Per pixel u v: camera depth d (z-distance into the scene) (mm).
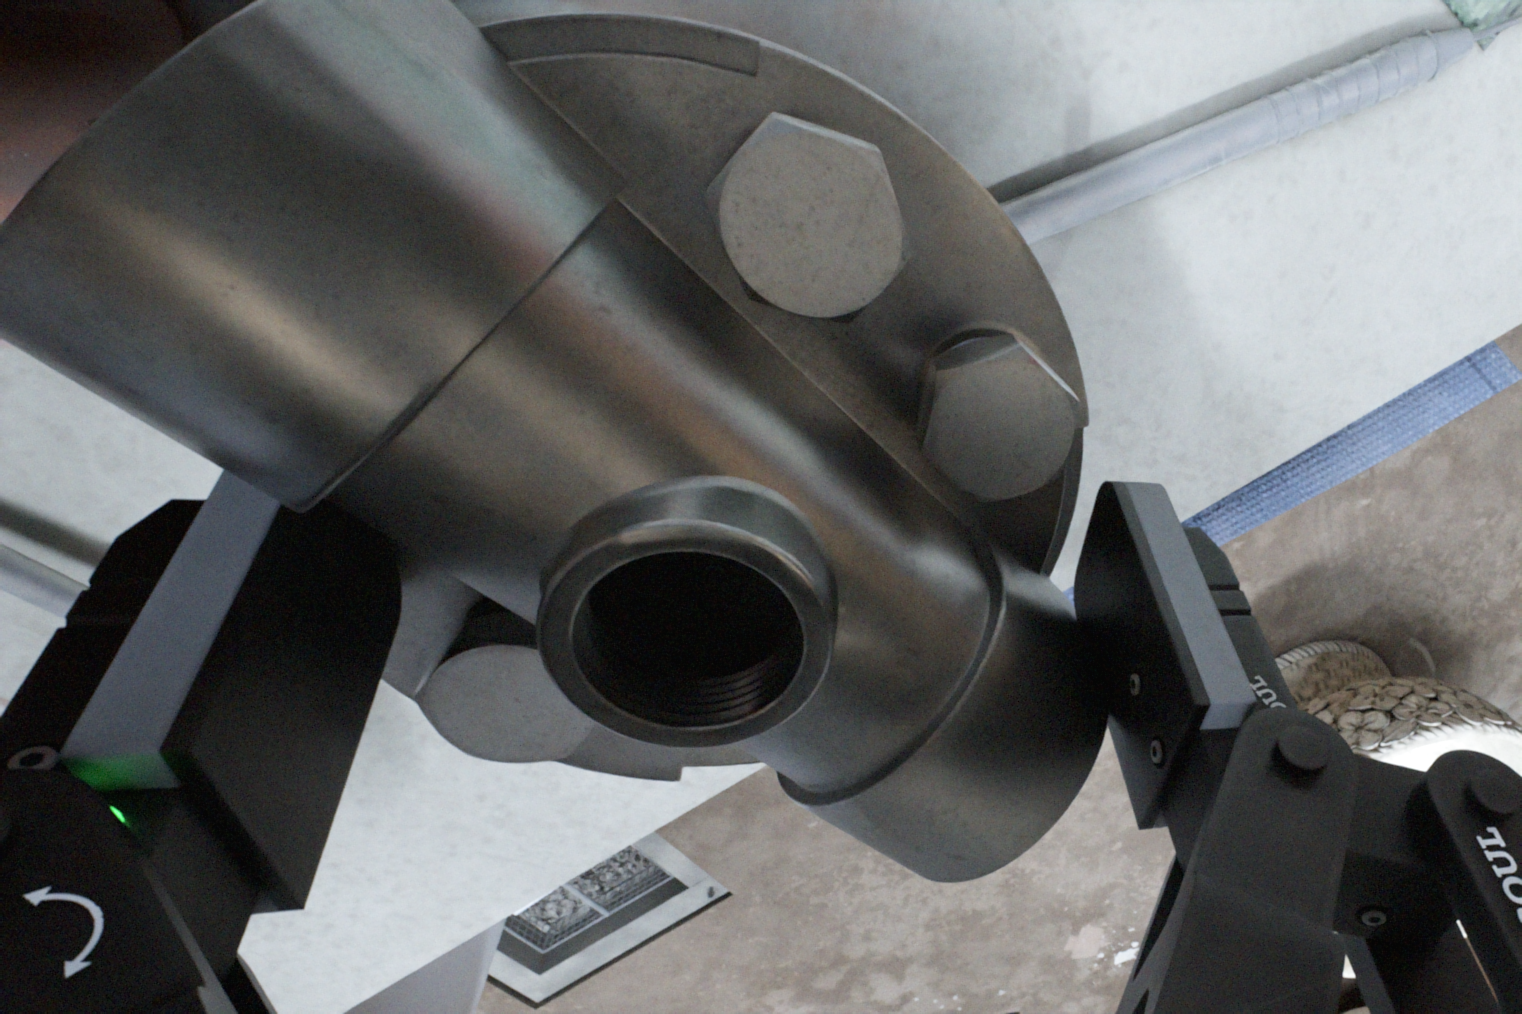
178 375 62
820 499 88
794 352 102
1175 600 100
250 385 63
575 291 74
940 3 153
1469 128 188
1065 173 171
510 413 71
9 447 149
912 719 97
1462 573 1295
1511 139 192
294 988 214
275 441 66
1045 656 107
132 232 57
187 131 57
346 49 63
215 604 72
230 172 58
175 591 72
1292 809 84
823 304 89
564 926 1268
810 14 149
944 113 161
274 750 75
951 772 99
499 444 71
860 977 1369
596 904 1206
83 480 154
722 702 87
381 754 191
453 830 205
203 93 57
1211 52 168
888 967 1375
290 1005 216
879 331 103
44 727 67
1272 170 182
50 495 153
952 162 97
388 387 66
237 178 58
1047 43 160
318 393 64
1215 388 202
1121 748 111
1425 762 1274
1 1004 51
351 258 62
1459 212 197
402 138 64
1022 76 162
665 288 83
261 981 210
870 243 87
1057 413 102
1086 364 191
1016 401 99
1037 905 1396
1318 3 169
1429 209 194
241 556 76
